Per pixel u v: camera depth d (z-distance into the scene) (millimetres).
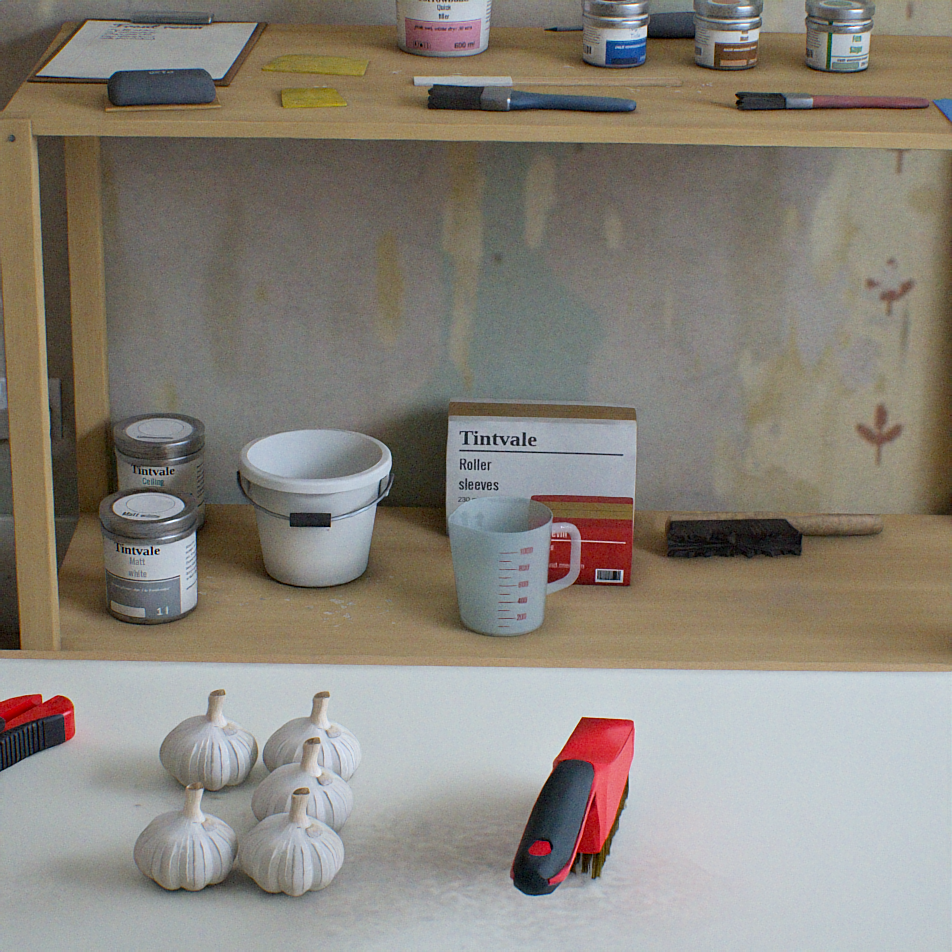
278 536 3186
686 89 2931
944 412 3441
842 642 3092
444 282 3376
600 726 1587
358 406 3438
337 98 2852
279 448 3275
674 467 3470
